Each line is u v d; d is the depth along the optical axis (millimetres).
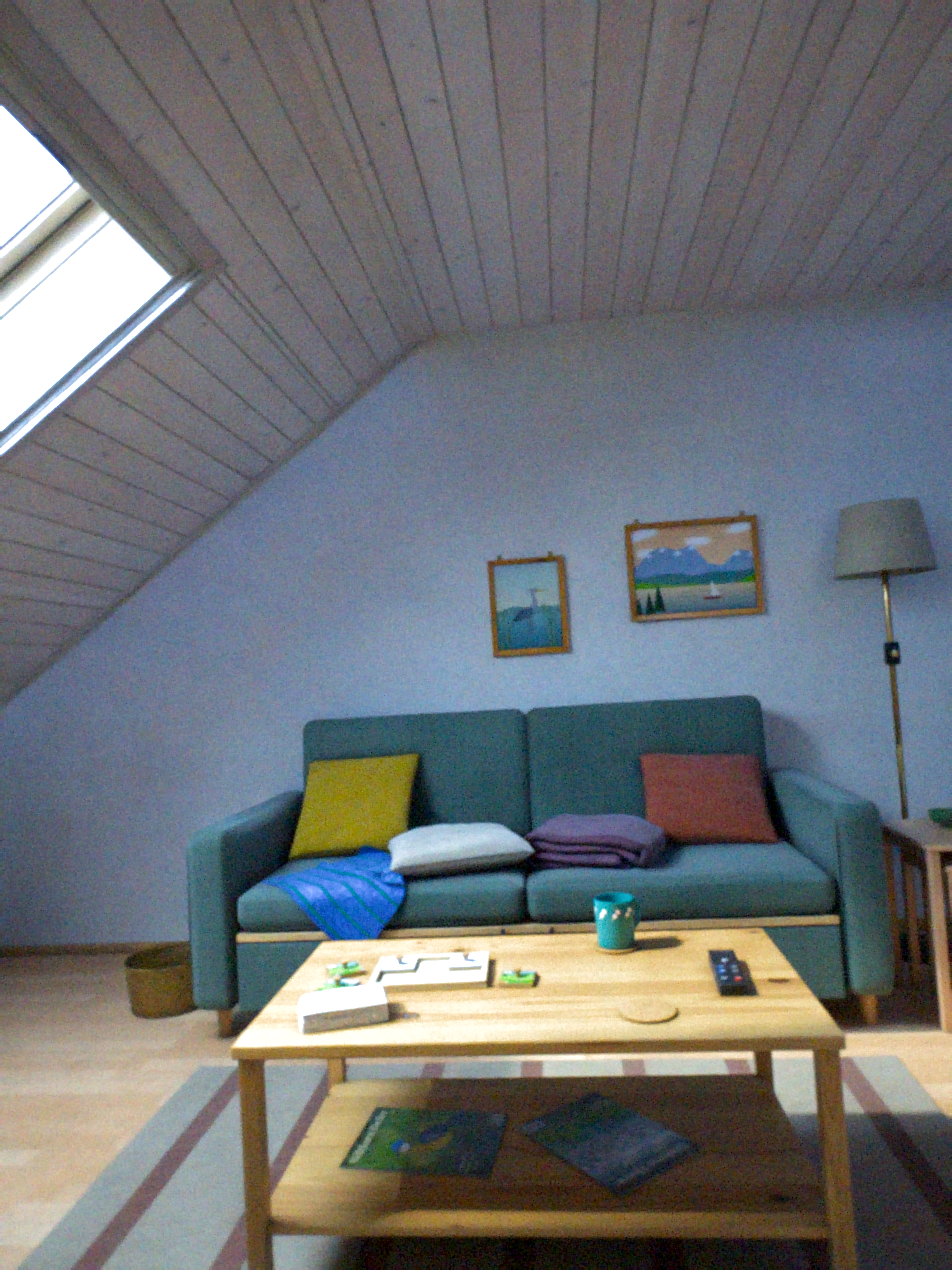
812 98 2066
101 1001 2858
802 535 3179
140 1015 2692
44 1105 2145
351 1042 1364
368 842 2803
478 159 2224
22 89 1488
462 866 2440
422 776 3082
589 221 2566
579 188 2387
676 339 3258
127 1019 2684
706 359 3243
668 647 3213
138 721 3418
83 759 3436
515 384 3316
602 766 3013
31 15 1382
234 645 3390
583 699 3238
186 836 3378
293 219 2250
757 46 1876
